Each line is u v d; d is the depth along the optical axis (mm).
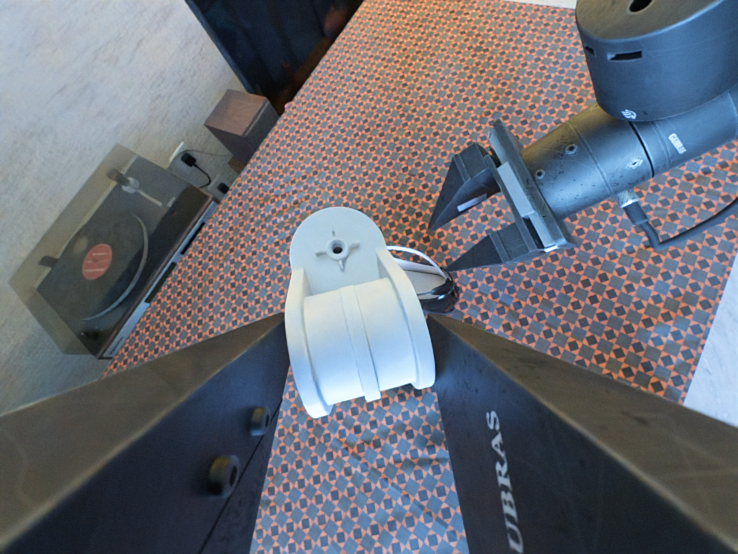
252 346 63
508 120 461
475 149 210
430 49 546
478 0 555
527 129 449
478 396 60
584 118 171
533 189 183
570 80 456
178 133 942
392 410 376
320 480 371
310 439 389
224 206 550
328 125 549
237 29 714
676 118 143
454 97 499
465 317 388
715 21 91
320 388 86
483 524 56
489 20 533
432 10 576
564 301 366
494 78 492
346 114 546
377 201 474
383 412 377
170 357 54
